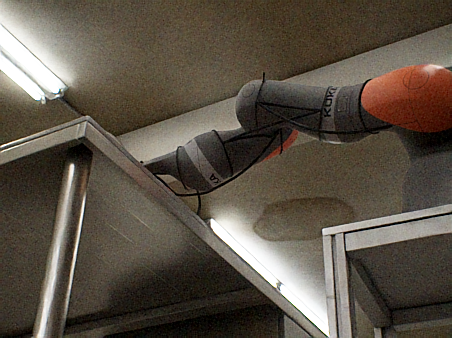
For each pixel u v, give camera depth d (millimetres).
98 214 1184
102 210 1173
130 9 3567
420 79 1453
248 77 3969
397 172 4714
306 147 4505
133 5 3544
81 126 972
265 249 5656
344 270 1209
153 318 1492
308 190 4922
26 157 1003
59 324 856
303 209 5134
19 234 1248
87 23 3653
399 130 1517
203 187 1767
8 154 1024
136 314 1514
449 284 1416
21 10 3589
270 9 3546
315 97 1645
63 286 881
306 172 4739
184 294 1442
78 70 3952
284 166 4686
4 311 1537
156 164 1792
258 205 5102
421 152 1522
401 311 1514
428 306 1495
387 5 3506
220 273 1359
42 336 839
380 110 1513
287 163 4657
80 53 3839
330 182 4833
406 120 1483
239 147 1766
